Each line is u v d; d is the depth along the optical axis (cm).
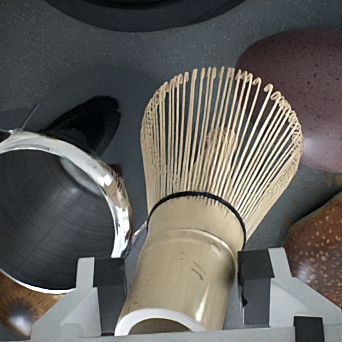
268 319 26.1
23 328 45.6
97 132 34.7
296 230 40.3
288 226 42.5
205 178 28.3
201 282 25.1
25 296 44.8
